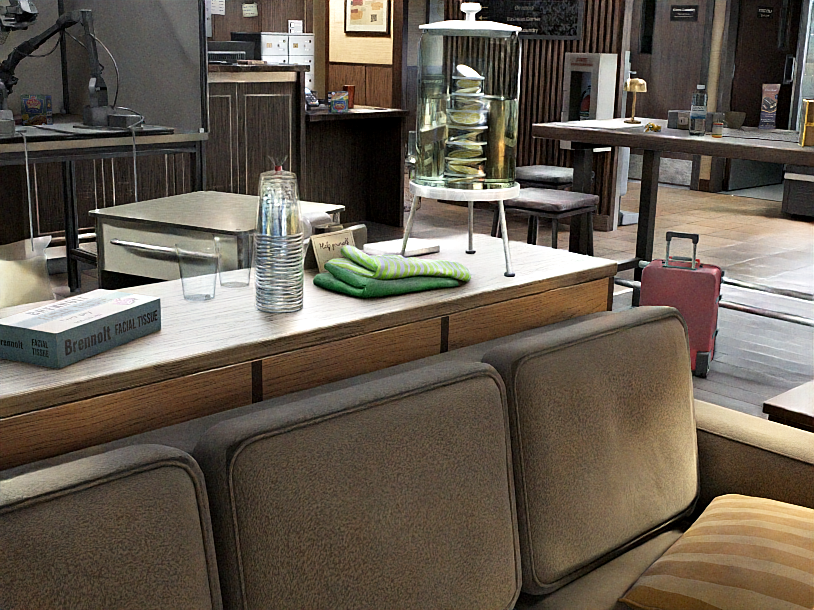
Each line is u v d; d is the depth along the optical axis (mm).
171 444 1344
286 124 6501
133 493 1156
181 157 6031
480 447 1505
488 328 1924
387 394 1420
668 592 1516
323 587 1314
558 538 1643
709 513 1724
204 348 1512
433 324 1819
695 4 9239
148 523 1157
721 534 1609
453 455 1463
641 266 5108
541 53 7514
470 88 2021
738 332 4857
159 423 1467
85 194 5665
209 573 1242
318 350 1646
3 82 4171
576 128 4541
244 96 6248
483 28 1890
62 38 5046
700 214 8146
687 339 1939
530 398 1611
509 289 1944
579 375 1670
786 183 8016
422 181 2000
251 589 1274
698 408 2055
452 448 1461
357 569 1345
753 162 9568
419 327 1796
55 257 5613
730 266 6283
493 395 1533
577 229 4745
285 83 6436
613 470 1731
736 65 9123
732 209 8426
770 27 9311
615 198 7308
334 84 11255
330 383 1593
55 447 1363
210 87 6074
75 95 5077
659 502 1836
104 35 4800
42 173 5476
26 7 4008
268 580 1276
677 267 4127
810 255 6664
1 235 5645
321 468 1309
